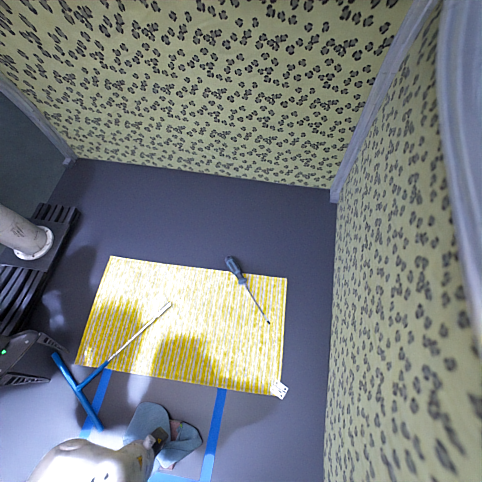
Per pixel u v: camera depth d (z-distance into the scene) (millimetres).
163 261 967
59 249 979
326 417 750
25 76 864
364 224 691
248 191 1081
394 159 558
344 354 690
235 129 891
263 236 997
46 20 713
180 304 898
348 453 564
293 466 717
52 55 779
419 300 390
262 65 688
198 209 1052
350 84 689
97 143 1073
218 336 854
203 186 1096
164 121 914
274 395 783
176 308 894
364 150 788
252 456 728
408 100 528
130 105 876
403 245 466
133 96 842
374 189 655
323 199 1056
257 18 597
